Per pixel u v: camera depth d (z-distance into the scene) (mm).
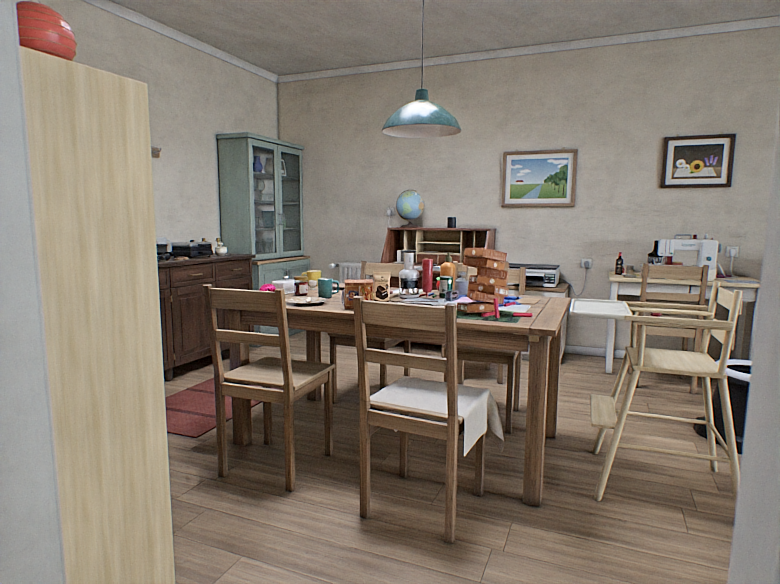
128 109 1145
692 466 2473
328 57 4704
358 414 3110
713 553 1824
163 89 4025
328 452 2552
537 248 4584
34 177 966
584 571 1726
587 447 2674
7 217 825
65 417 1051
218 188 4661
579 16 3731
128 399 1190
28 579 891
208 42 4325
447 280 2704
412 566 1746
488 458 2544
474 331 2130
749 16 3713
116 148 1123
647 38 4054
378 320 1851
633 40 4093
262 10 3657
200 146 4425
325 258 5420
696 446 2694
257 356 4418
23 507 875
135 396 1208
